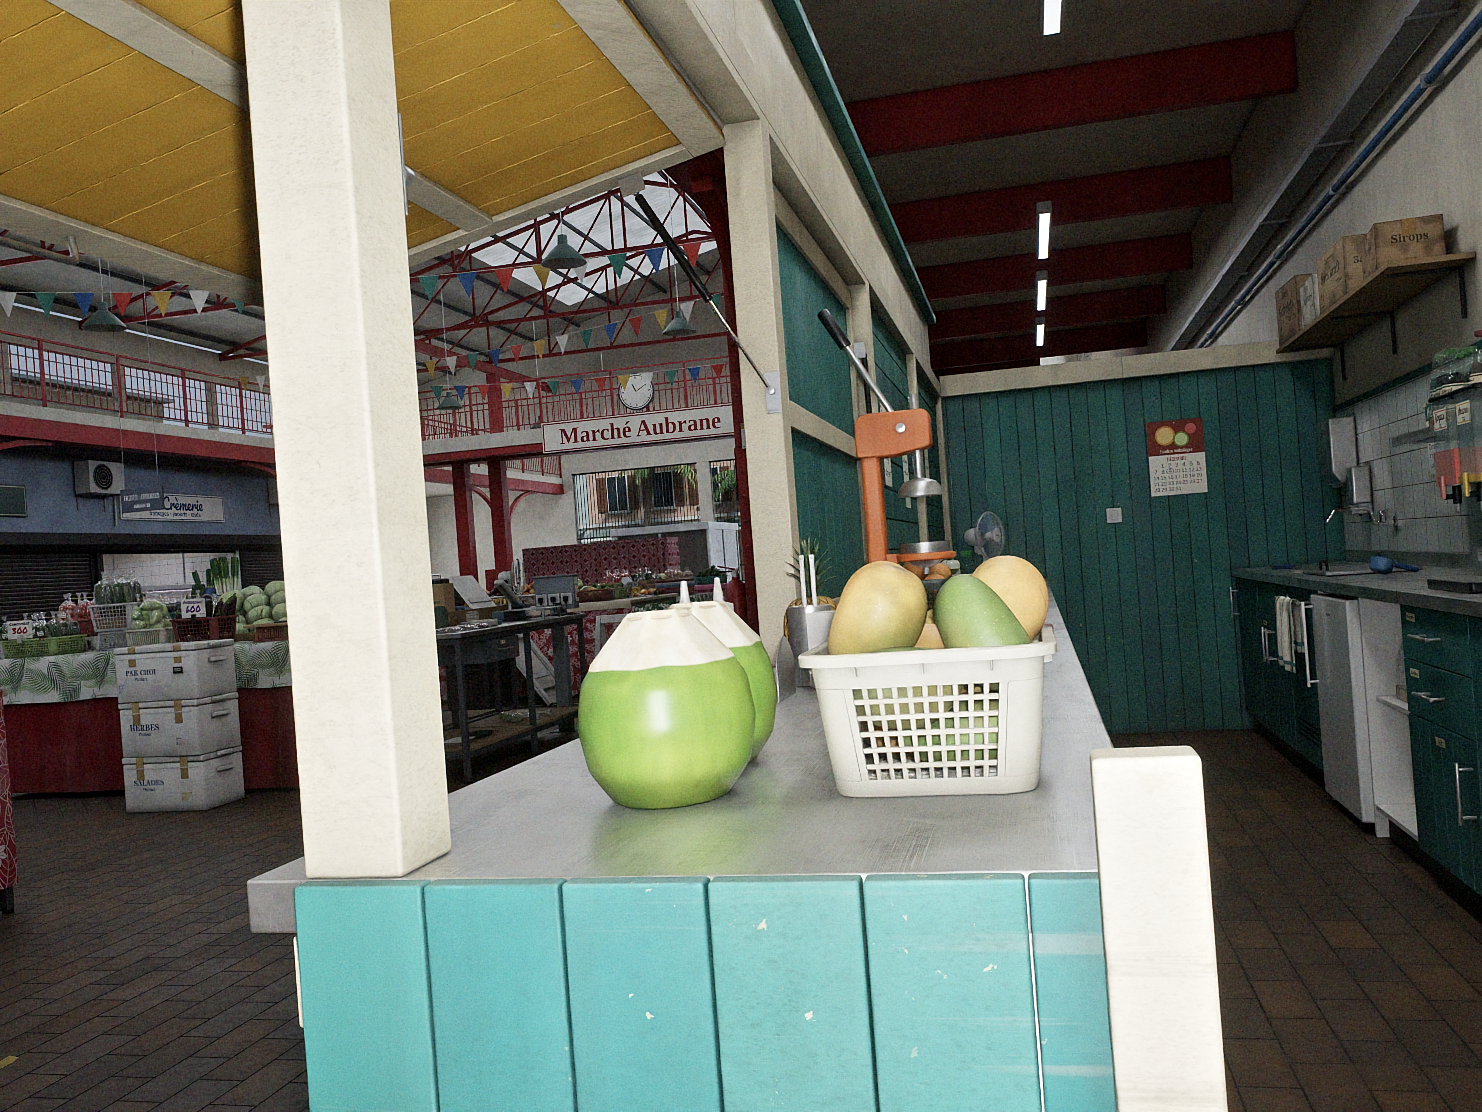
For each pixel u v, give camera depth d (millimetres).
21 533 18948
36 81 1589
